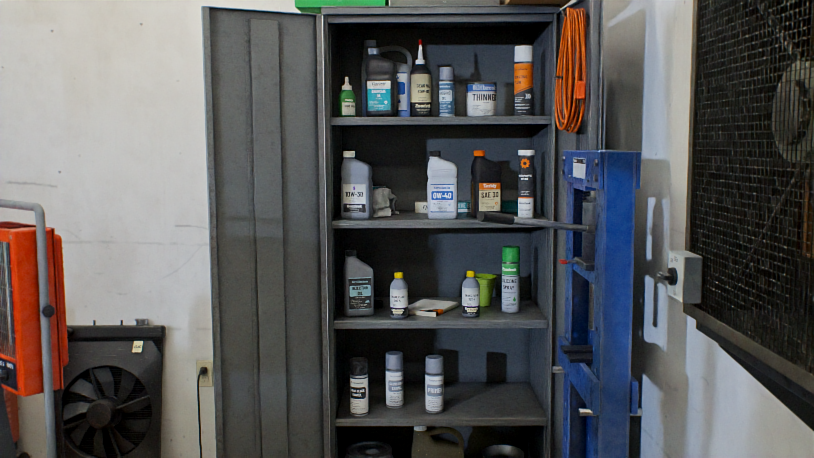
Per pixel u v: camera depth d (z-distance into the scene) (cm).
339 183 304.0
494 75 311.2
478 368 324.2
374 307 300.0
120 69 315.0
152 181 319.8
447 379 324.8
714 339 133.3
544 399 285.5
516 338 322.7
